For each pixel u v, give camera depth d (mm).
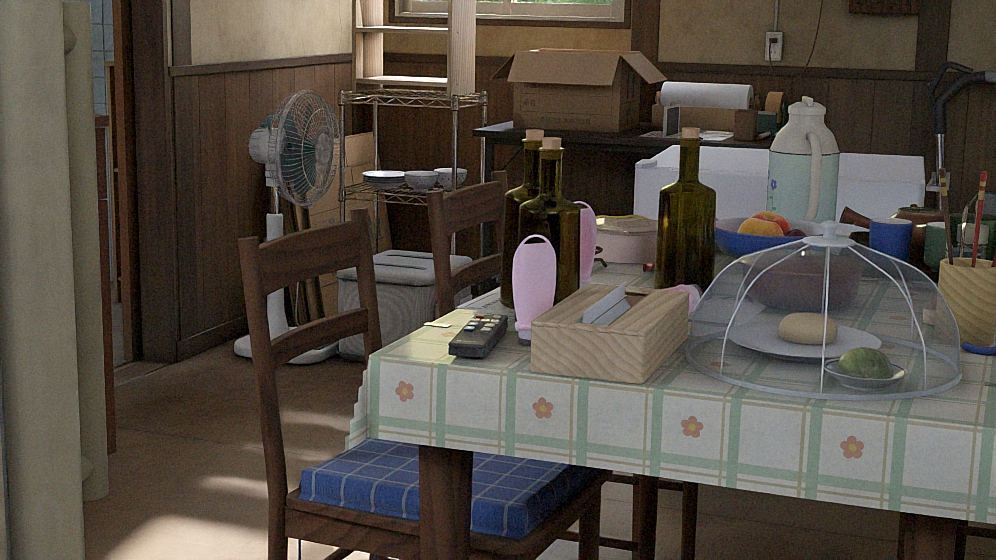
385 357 1846
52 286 743
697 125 5053
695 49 5225
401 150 5725
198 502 3370
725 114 5011
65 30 789
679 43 5242
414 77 5113
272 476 2144
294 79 5194
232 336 4923
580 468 2200
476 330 1899
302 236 2264
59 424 758
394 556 2084
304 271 2280
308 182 4549
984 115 4905
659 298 1917
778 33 5082
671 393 1713
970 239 2172
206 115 4661
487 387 1797
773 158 2745
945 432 1602
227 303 4887
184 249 4597
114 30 4407
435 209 2614
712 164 3640
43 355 741
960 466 1600
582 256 2215
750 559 3087
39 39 717
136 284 4589
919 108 4973
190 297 4655
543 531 2034
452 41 4840
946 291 1959
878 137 5045
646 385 1733
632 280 2366
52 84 729
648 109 5323
